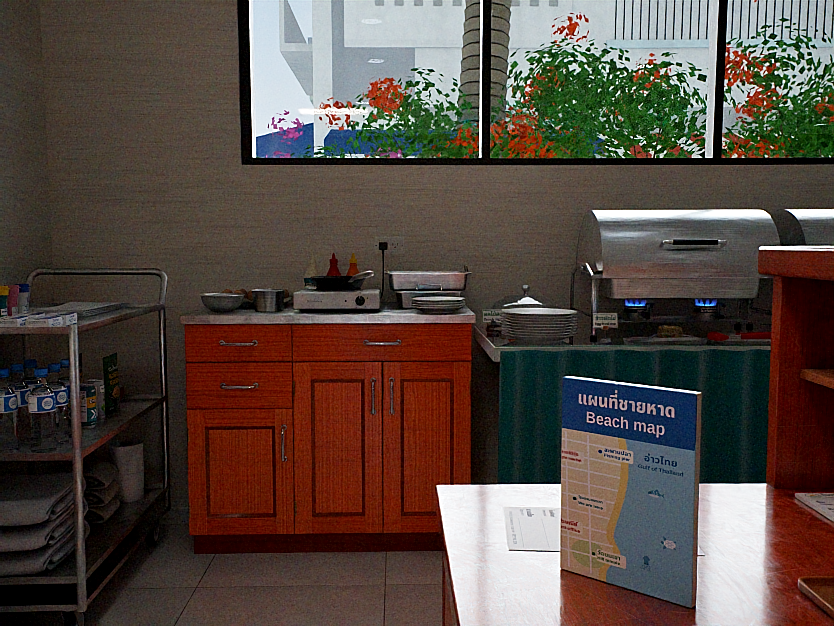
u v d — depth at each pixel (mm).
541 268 3388
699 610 768
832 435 1137
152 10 3257
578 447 837
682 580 774
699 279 2910
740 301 3255
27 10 3138
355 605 2524
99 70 3273
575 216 3372
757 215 2955
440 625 2393
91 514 2664
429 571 2780
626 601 786
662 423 776
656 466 783
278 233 3348
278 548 2945
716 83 3359
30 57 3157
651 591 796
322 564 2841
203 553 2939
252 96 3348
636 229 2888
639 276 2854
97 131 3294
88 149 3299
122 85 3280
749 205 3386
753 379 2706
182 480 3430
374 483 2866
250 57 3309
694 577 772
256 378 2822
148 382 3390
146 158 3308
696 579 775
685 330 3197
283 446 2805
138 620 2435
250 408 2841
